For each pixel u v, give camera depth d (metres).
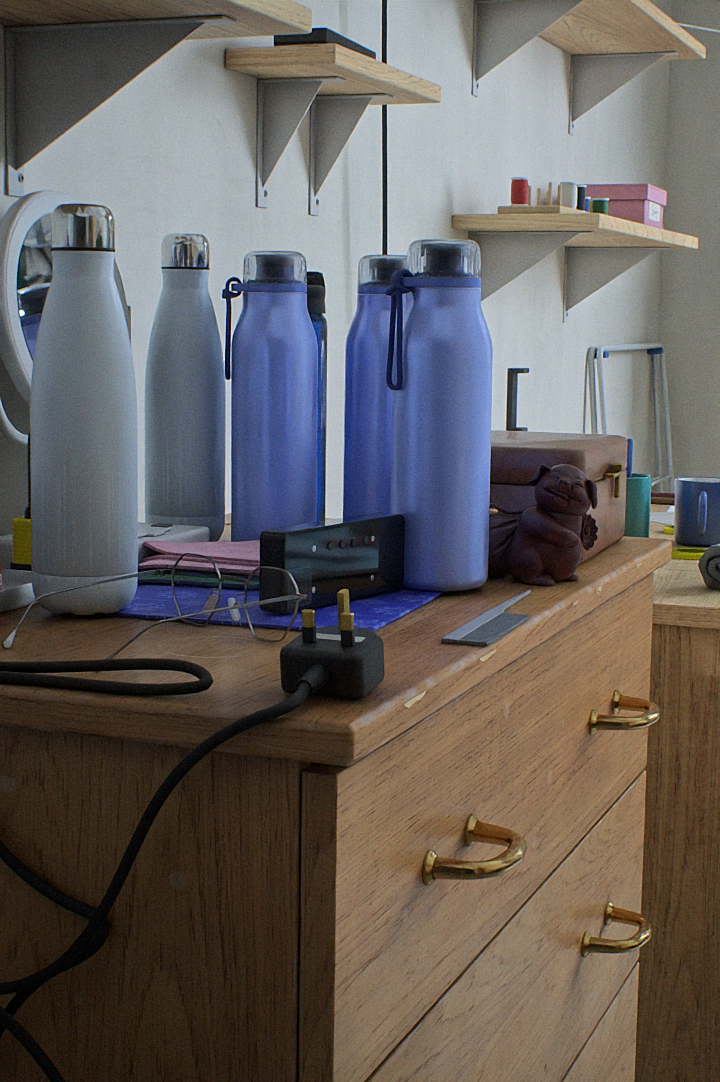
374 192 2.108
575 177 2.994
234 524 1.453
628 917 1.469
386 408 1.476
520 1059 1.243
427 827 1.010
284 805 0.880
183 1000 0.915
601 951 1.403
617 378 3.389
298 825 0.880
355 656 0.894
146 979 0.922
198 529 1.398
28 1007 0.953
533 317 2.802
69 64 1.342
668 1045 2.022
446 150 2.348
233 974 0.902
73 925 0.935
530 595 1.251
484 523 1.248
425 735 0.996
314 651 0.903
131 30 1.319
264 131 1.793
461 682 1.010
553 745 1.275
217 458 1.473
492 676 1.117
